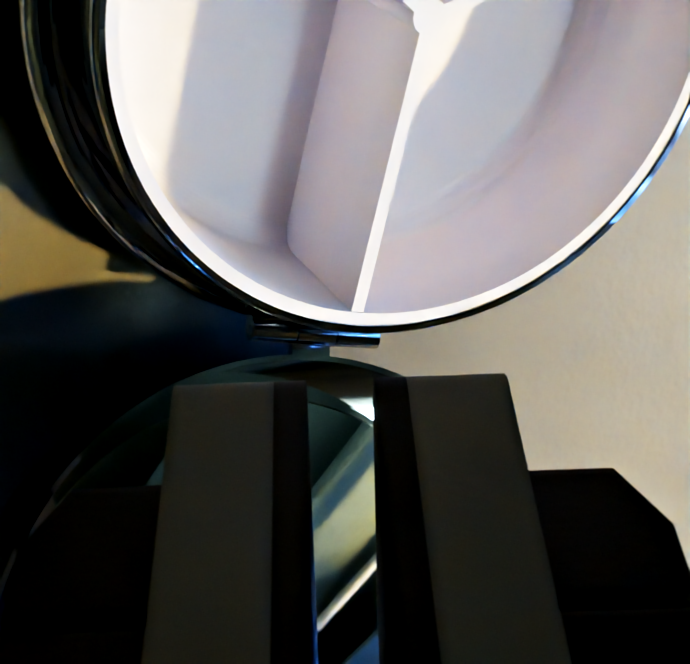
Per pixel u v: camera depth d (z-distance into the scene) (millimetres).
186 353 138
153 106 127
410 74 119
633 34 133
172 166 129
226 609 73
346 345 131
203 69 127
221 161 131
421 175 138
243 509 80
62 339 133
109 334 135
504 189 138
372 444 139
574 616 79
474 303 127
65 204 129
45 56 115
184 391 89
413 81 119
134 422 130
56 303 132
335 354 143
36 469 127
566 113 138
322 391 137
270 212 134
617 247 150
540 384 152
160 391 124
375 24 124
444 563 76
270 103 130
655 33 131
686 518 165
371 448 139
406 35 119
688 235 152
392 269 132
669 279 153
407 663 70
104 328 134
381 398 88
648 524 85
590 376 154
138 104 126
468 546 77
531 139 139
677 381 158
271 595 74
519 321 149
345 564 137
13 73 124
